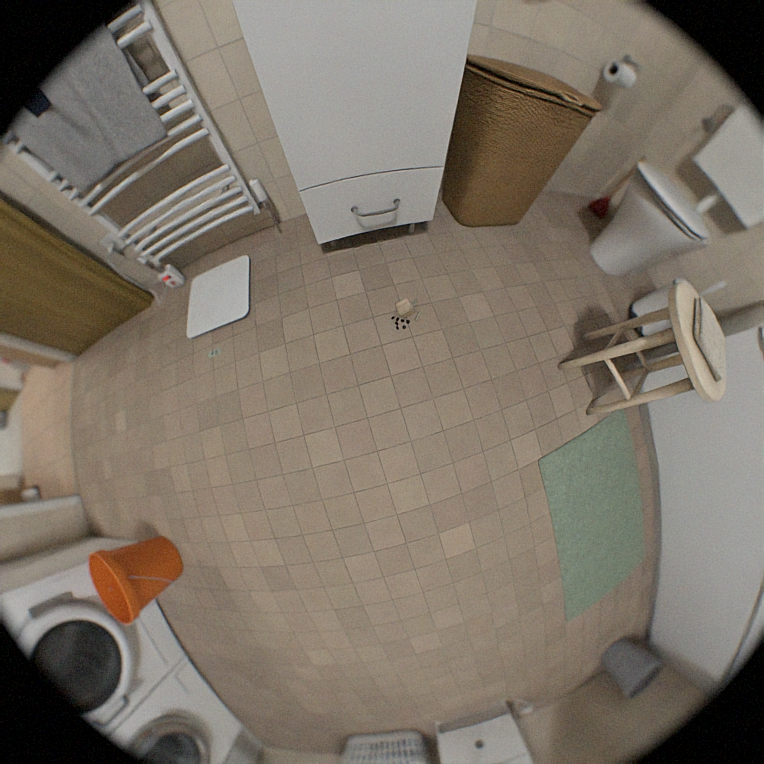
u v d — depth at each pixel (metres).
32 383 0.619
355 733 0.319
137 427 0.595
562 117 0.283
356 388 0.629
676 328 0.243
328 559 0.532
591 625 0.432
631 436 0.593
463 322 0.669
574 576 0.491
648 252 0.503
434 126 0.324
